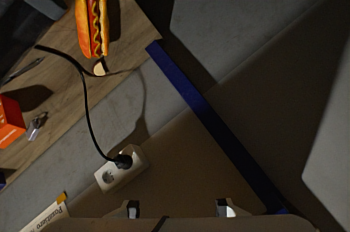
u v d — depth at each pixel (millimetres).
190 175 551
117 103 682
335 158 447
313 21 526
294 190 461
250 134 522
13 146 642
